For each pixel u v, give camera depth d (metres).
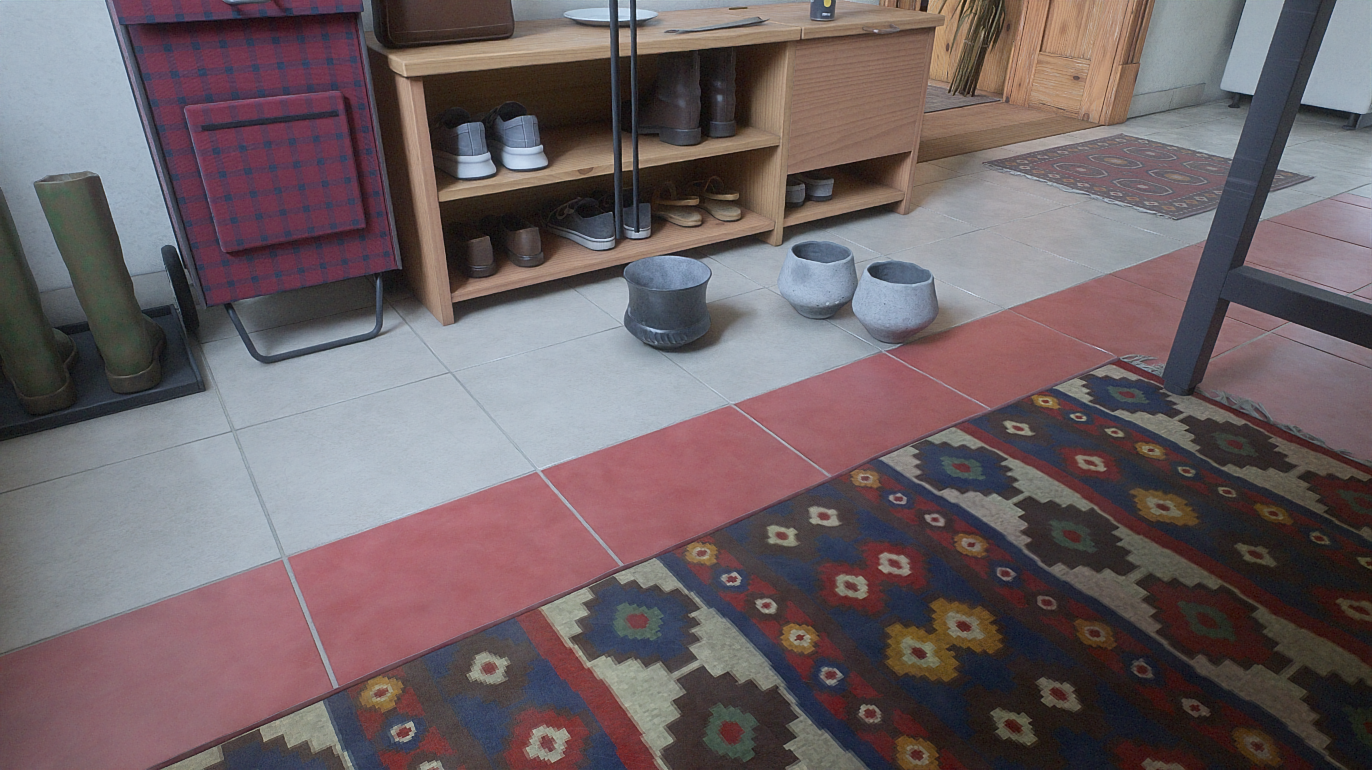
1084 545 1.056
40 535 1.060
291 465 1.194
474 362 1.459
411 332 1.554
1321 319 1.184
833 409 1.342
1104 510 1.119
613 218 1.744
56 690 0.857
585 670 0.881
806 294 1.557
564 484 1.164
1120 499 1.142
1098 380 1.421
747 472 1.194
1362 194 2.354
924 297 1.469
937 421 1.315
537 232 1.657
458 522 1.092
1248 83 3.203
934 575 1.011
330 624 0.938
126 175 1.494
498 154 1.630
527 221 1.724
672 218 1.898
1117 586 0.994
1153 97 3.146
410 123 1.414
